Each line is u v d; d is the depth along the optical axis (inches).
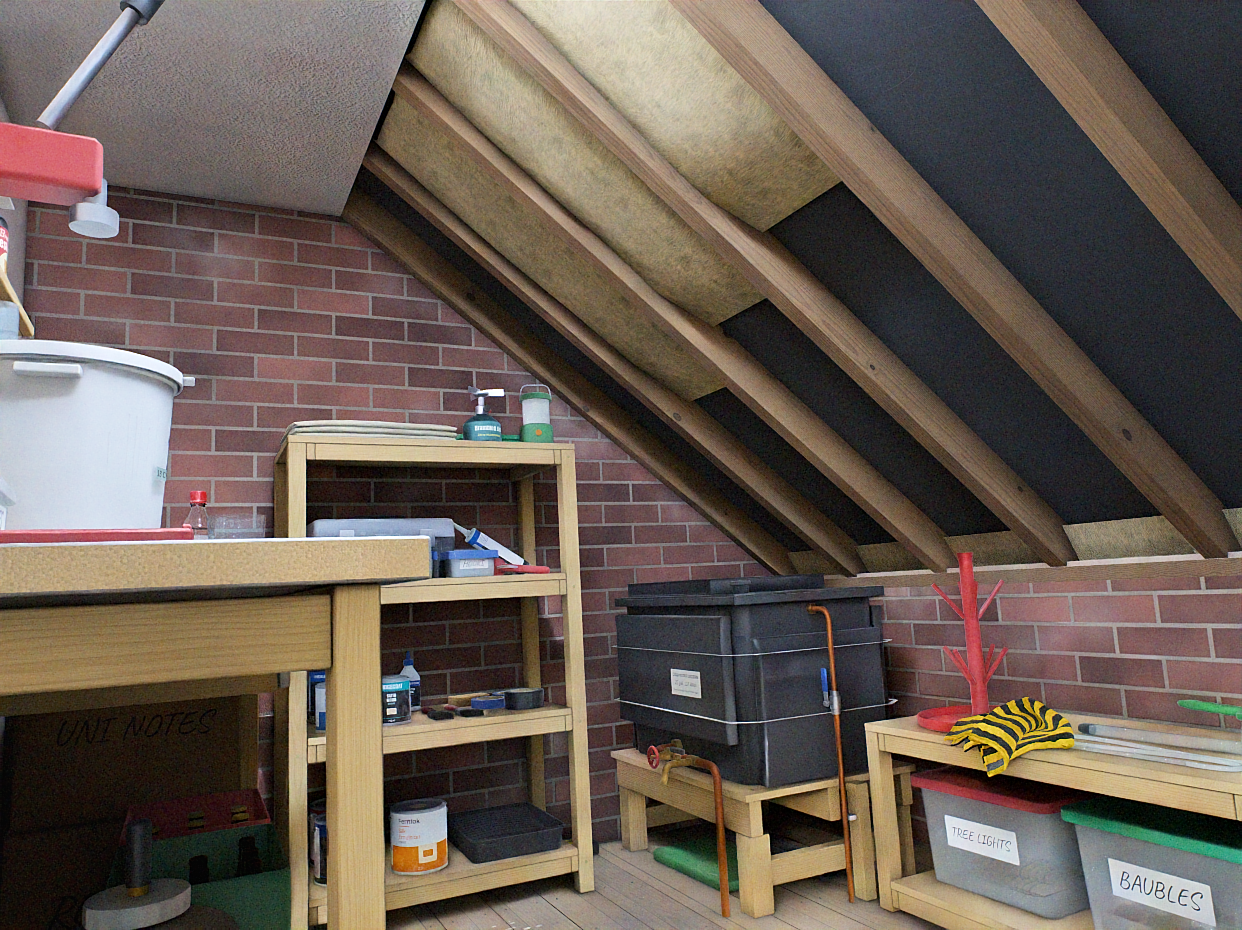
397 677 92.98
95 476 42.29
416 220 107.96
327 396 105.60
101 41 31.01
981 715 78.25
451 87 79.64
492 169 84.79
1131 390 70.74
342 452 90.16
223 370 100.79
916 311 75.96
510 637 111.34
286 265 105.71
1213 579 75.83
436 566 99.63
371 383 108.21
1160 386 68.75
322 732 87.58
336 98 83.86
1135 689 81.93
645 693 104.71
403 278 112.03
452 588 93.18
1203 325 62.14
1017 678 93.63
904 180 63.70
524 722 94.52
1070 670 88.02
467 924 87.14
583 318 100.89
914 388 82.72
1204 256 53.59
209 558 26.34
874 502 99.25
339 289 108.15
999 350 74.57
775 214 74.12
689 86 65.33
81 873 73.03
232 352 101.51
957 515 98.82
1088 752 68.81
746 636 90.64
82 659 25.61
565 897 93.43
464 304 113.20
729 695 89.35
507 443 98.31
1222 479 73.48
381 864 27.98
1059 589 89.28
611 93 70.39
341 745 27.97
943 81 57.50
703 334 92.11
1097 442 71.77
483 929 85.61
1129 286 62.73
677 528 124.64
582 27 65.90
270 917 49.84
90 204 29.61
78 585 24.73
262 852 61.10
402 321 111.13
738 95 63.79
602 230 85.99
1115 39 50.11
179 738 78.21
